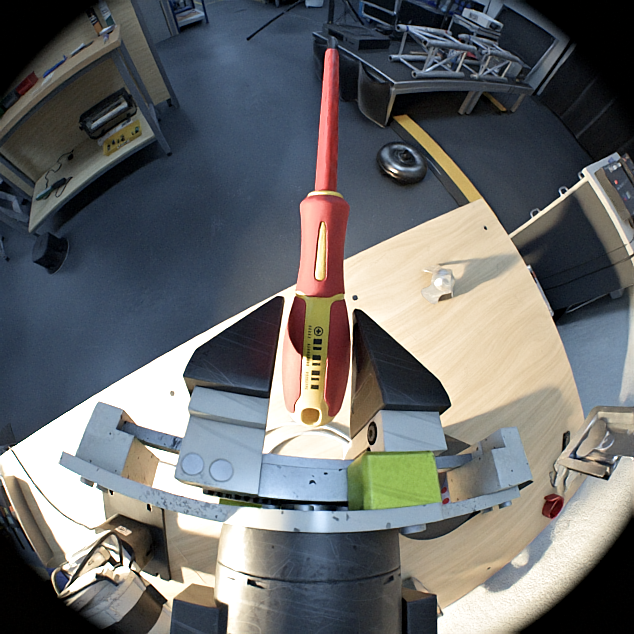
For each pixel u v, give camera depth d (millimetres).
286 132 1414
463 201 1306
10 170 881
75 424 309
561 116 1721
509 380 341
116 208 1293
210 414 64
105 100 990
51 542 236
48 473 280
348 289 366
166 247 1234
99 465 54
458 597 248
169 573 255
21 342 1093
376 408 78
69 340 1115
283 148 1380
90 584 68
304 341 110
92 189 1335
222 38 1850
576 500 272
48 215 1079
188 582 257
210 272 1208
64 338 1116
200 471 56
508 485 58
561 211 810
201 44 1827
